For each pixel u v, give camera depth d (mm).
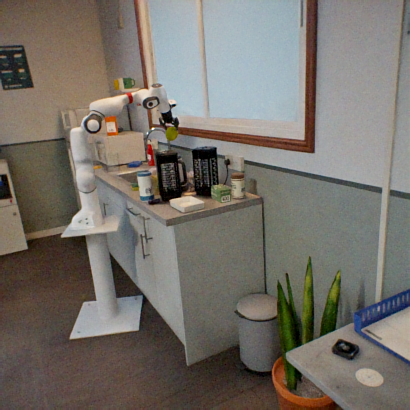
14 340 2610
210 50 2438
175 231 1982
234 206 2122
